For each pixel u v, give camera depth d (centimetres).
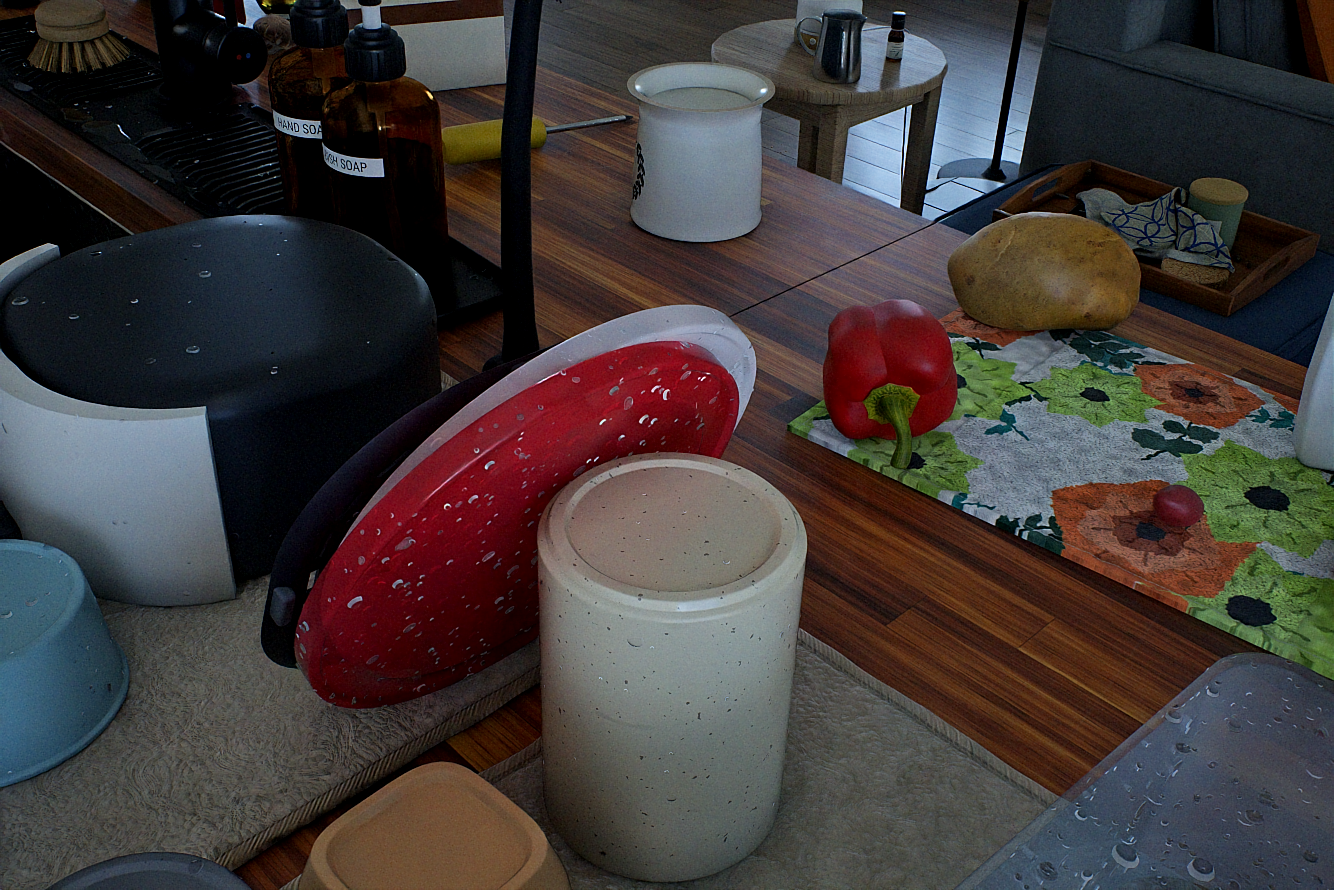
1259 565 68.9
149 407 59.7
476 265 94.1
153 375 61.3
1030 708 60.7
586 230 100.8
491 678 60.4
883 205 105.9
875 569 68.6
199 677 59.8
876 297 93.1
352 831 45.6
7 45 130.5
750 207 100.1
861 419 75.1
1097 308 84.6
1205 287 205.0
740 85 100.7
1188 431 79.1
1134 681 62.3
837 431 78.2
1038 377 83.8
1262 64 246.8
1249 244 223.5
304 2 87.8
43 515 62.5
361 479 47.0
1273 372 86.0
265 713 58.2
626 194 106.4
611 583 44.8
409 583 48.1
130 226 106.7
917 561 69.2
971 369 84.5
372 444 46.4
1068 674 62.6
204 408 59.2
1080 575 68.6
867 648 63.7
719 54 252.3
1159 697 61.5
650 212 99.8
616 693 46.3
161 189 104.9
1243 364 86.8
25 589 56.4
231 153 109.6
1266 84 231.1
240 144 111.3
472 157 108.5
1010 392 82.2
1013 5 479.4
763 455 76.8
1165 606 66.8
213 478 60.4
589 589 45.0
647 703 46.2
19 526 65.6
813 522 71.7
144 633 62.2
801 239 100.4
